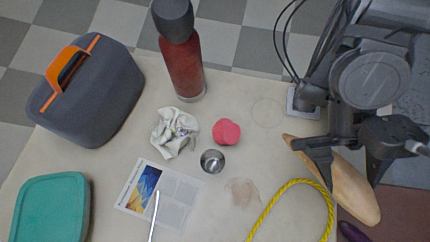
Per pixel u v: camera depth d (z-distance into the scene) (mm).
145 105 715
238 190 636
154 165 659
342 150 1423
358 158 1408
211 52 1639
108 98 591
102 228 614
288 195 633
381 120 322
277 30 1686
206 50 1644
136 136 686
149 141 681
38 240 555
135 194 636
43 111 540
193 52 521
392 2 318
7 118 1498
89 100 567
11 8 1733
